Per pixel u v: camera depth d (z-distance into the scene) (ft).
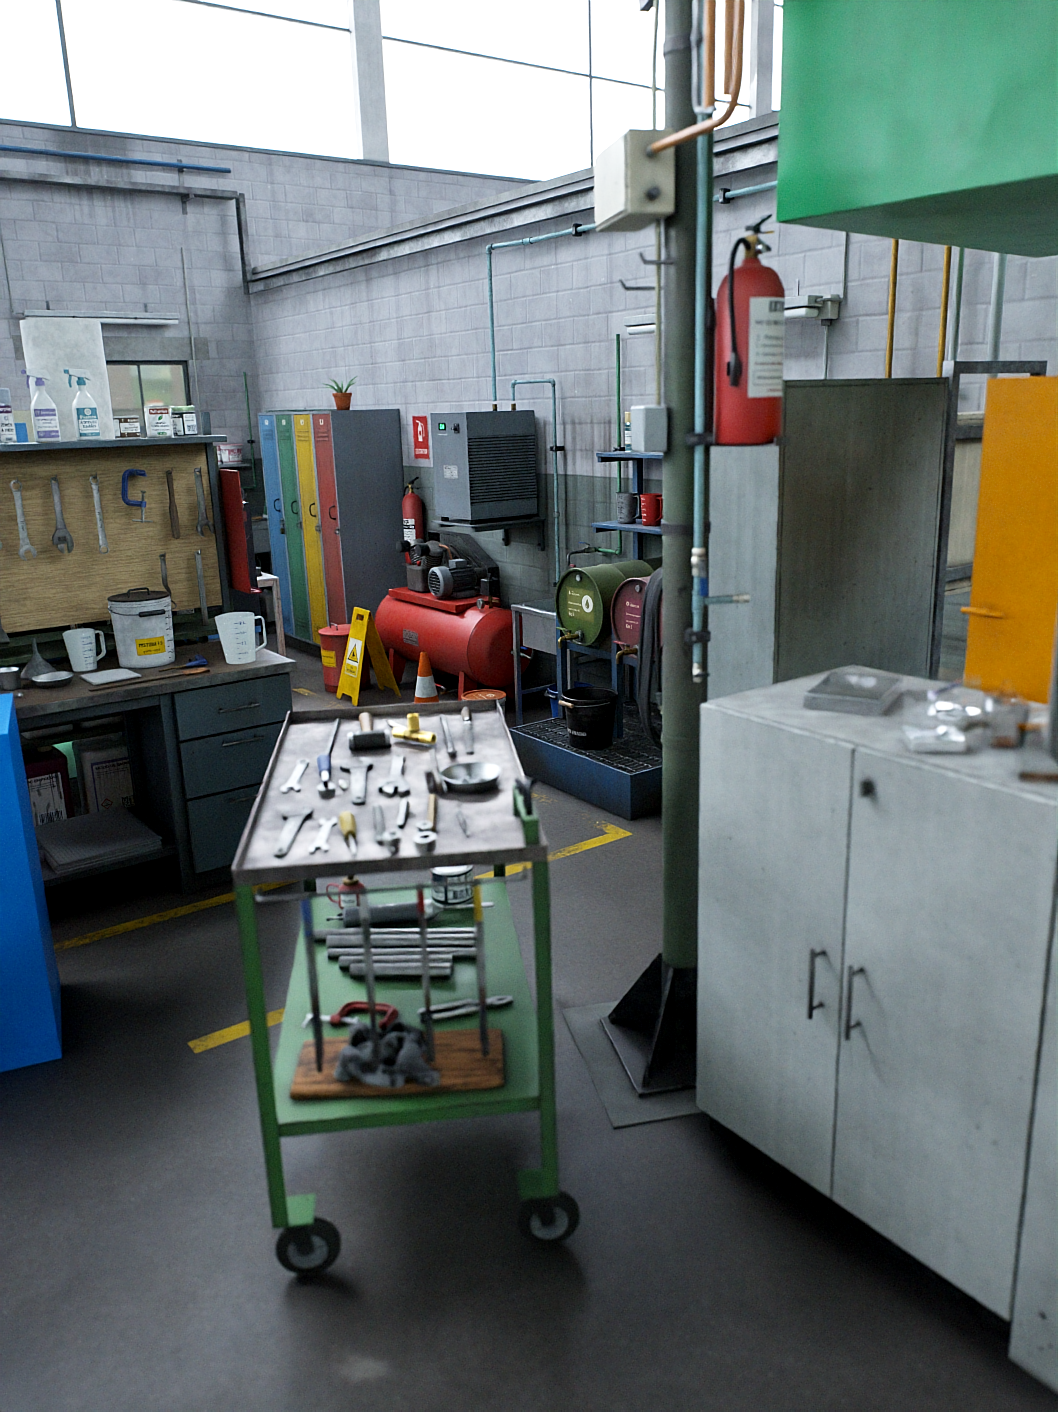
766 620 10.740
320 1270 7.899
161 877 14.825
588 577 17.647
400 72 33.017
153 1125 9.653
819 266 15.446
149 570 14.994
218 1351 7.308
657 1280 7.790
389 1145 9.300
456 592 22.755
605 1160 9.038
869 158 8.139
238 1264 8.049
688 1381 6.981
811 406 10.366
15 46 27.035
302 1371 7.137
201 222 30.060
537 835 7.233
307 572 27.196
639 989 10.645
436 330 23.714
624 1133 9.364
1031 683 8.164
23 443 13.407
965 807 6.587
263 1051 7.275
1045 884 6.251
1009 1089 6.698
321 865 6.986
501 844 7.444
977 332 13.722
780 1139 8.476
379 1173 8.963
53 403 13.569
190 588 15.381
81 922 13.573
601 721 17.242
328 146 32.161
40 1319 7.610
